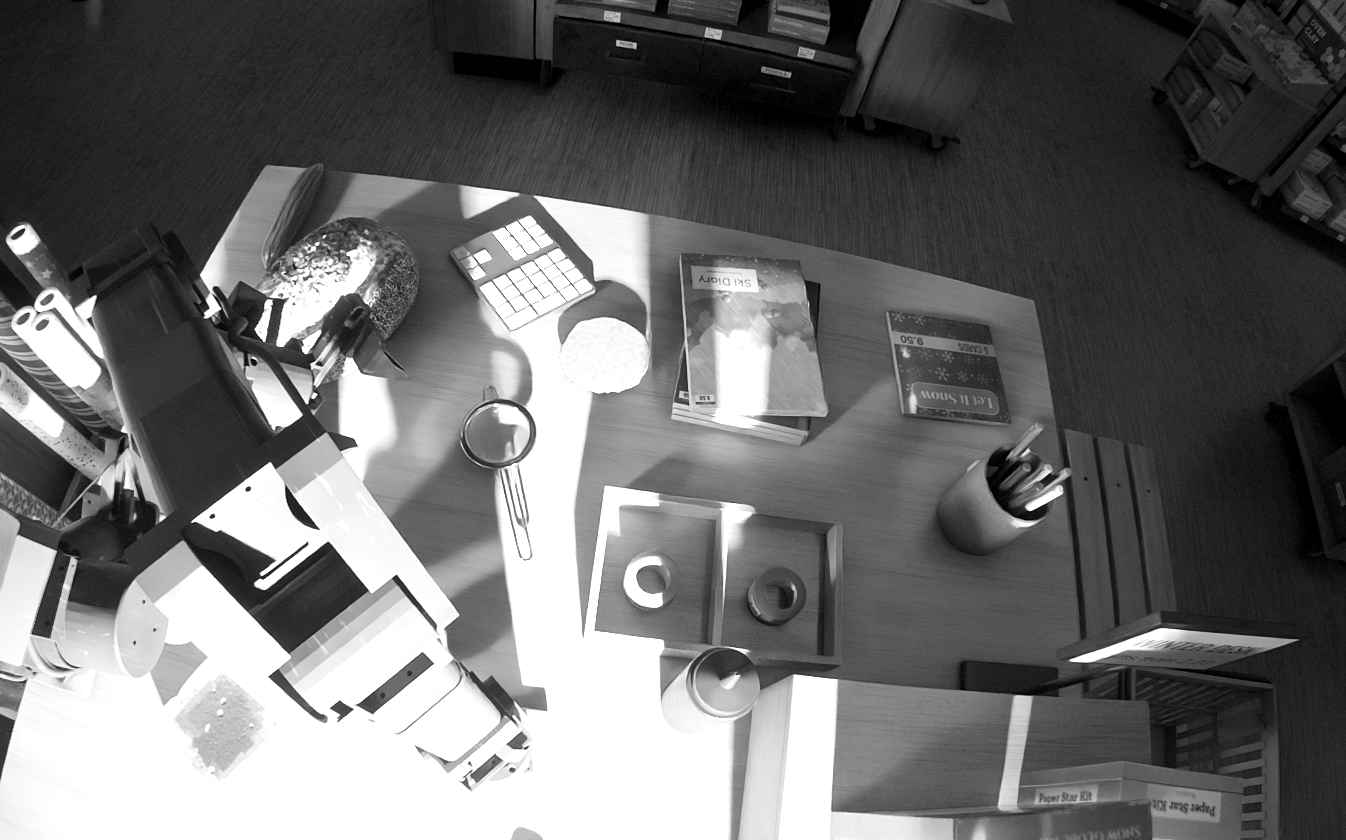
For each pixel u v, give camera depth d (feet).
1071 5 10.199
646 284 2.812
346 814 1.826
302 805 1.816
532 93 6.955
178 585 0.676
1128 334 6.480
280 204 2.813
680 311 2.770
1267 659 4.993
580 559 2.277
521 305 2.649
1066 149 7.844
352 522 0.799
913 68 6.315
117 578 1.022
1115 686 3.265
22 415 2.186
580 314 2.709
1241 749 2.634
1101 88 8.852
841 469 2.537
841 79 6.127
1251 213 8.118
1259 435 6.159
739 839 1.914
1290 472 6.003
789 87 6.253
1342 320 7.442
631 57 6.248
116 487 1.324
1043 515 2.198
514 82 7.017
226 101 6.551
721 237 2.977
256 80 6.743
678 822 1.940
